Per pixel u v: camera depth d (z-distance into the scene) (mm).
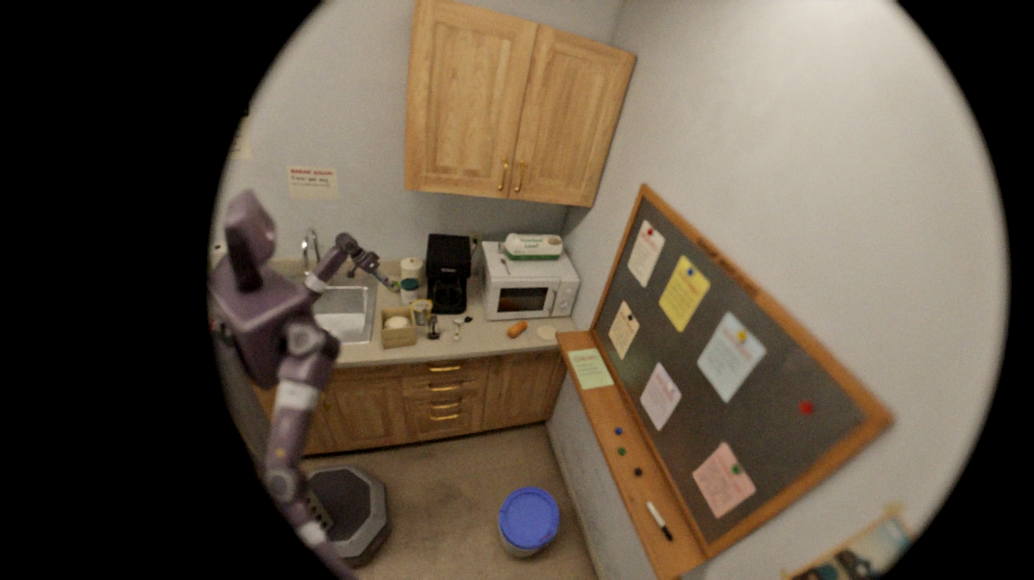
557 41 1225
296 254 1564
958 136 501
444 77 1155
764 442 867
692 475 1104
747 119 922
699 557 1023
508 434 2264
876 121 634
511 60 1207
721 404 1000
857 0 625
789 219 823
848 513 675
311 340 740
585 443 1860
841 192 709
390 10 1163
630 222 1407
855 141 676
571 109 1407
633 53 1409
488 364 1765
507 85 1255
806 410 757
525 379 1963
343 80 1241
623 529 1515
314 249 1525
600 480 1710
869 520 631
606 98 1438
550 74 1297
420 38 1049
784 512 818
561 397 2164
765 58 857
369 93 1314
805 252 789
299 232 1512
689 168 1131
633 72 1413
